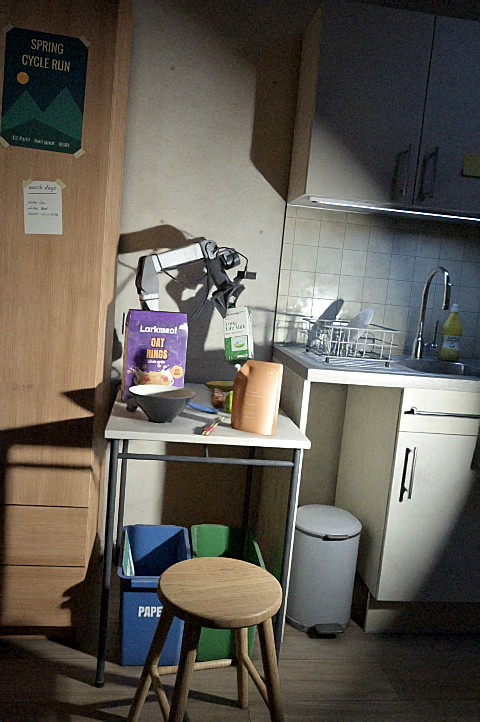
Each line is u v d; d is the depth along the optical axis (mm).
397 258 2465
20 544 1820
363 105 2063
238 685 1668
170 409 1689
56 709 1625
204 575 1488
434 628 2160
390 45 2045
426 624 2154
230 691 1759
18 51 1624
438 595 2070
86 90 1660
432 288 2502
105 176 1699
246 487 2472
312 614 2082
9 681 1717
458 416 1925
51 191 1686
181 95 2279
